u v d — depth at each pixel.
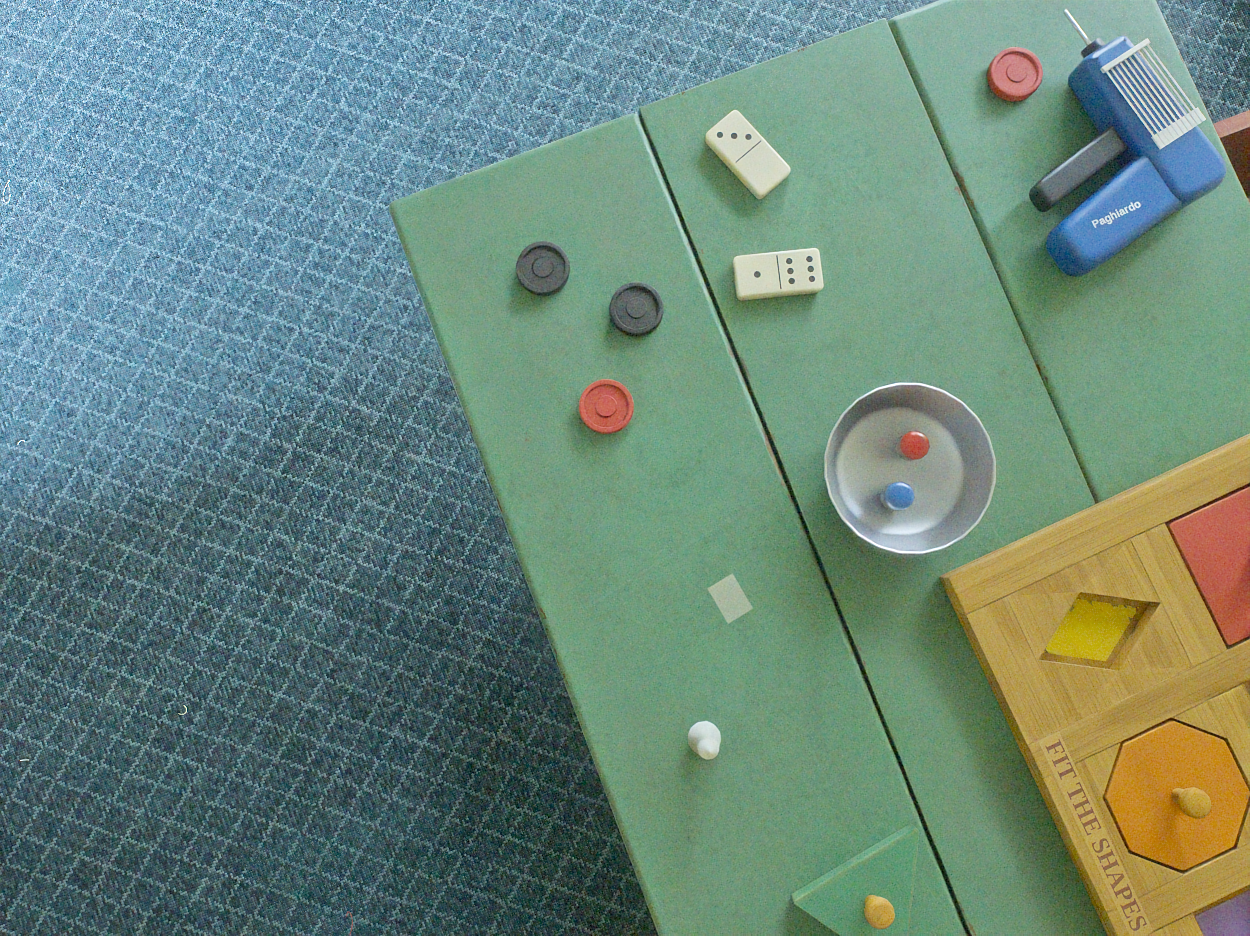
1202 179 0.461
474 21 1.276
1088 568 0.457
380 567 1.206
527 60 1.271
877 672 0.467
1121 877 0.443
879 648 0.468
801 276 0.477
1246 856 0.444
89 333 1.234
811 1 1.280
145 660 1.194
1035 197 0.476
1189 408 0.480
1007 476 0.476
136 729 1.186
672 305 0.484
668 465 0.476
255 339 1.233
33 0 1.277
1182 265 0.487
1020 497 0.475
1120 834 0.448
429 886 1.169
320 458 1.219
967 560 0.472
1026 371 0.481
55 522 1.210
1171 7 1.280
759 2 1.279
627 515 0.474
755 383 0.480
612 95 1.266
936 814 0.460
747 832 0.459
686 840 0.459
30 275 1.241
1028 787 0.461
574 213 0.488
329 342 1.233
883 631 0.468
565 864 1.172
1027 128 0.493
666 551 0.472
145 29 1.273
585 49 1.272
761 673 0.466
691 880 0.457
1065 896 0.457
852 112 0.494
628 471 0.476
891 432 0.476
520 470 0.476
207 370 1.229
